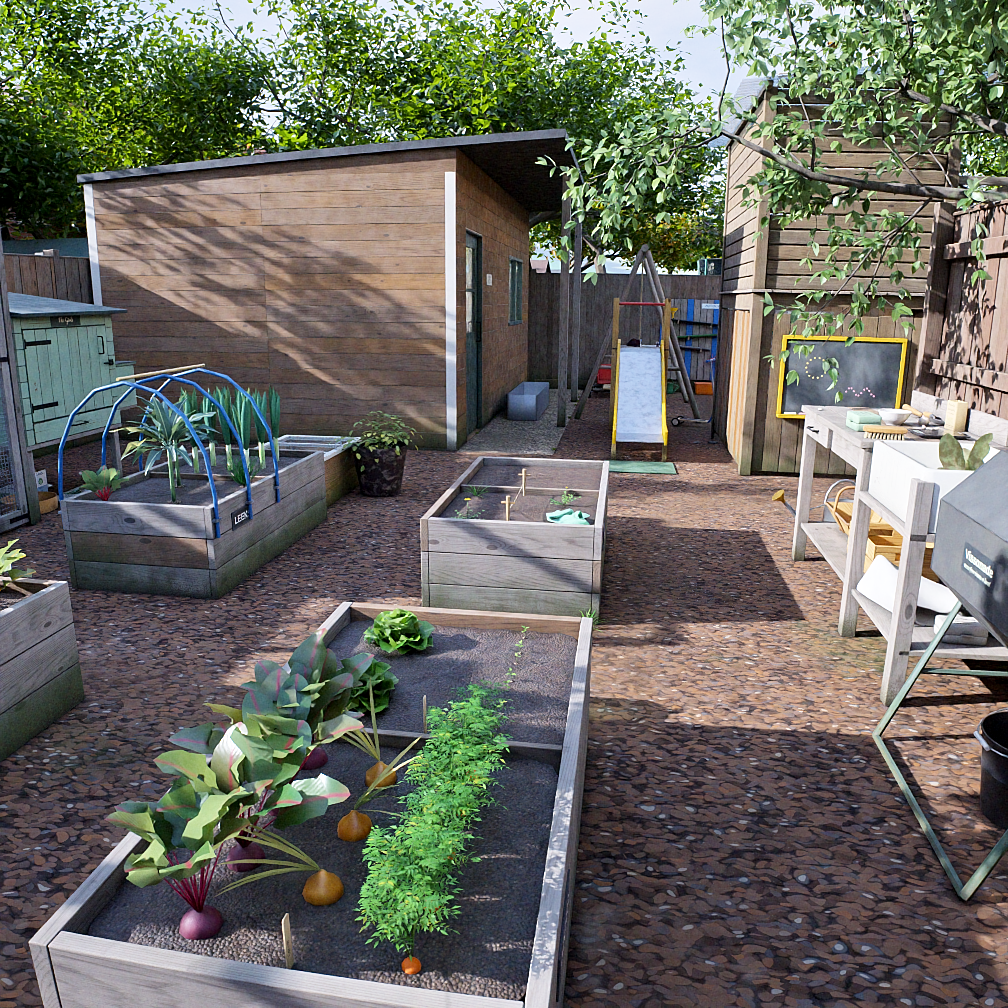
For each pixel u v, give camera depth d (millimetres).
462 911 1299
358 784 1651
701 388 12058
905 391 6206
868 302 3622
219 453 5100
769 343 6261
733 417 7146
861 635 3405
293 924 1267
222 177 7131
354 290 7214
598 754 2503
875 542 3772
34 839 2040
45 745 2486
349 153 6883
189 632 3374
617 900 1879
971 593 2057
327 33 11022
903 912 1824
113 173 7222
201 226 7268
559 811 1503
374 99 14661
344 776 1676
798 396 6316
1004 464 2159
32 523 4910
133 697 2811
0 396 4772
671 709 2784
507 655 2264
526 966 1190
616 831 2133
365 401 7454
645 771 2412
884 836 2099
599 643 3321
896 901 1860
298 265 7231
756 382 6329
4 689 2391
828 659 3175
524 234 11550
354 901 1319
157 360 7654
